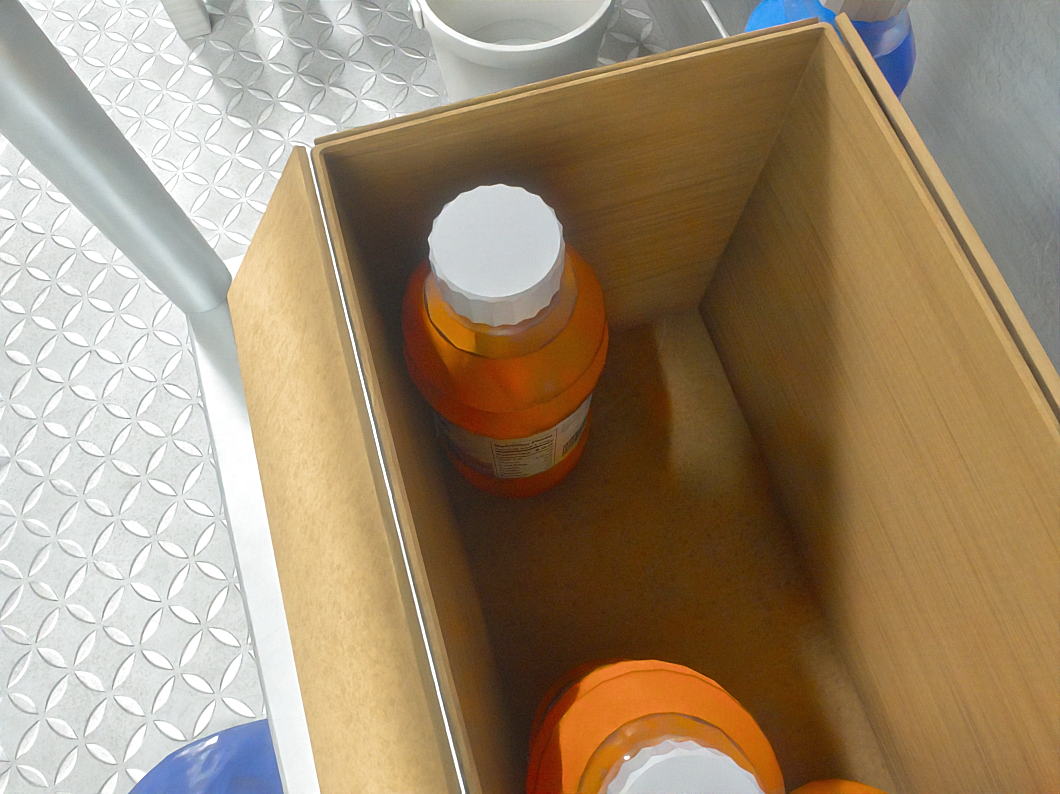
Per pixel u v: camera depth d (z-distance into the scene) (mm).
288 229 236
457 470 392
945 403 244
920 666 307
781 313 345
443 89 819
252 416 273
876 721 365
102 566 645
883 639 334
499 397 258
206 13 845
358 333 212
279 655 393
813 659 384
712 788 176
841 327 296
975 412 230
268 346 256
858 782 345
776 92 275
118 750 594
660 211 332
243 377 280
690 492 415
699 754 179
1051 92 398
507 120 246
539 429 285
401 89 820
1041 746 241
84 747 595
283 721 382
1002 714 258
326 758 228
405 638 182
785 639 388
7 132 299
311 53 839
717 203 341
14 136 301
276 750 378
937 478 260
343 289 217
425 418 384
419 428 319
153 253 395
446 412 281
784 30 252
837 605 374
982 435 230
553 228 229
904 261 244
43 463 677
